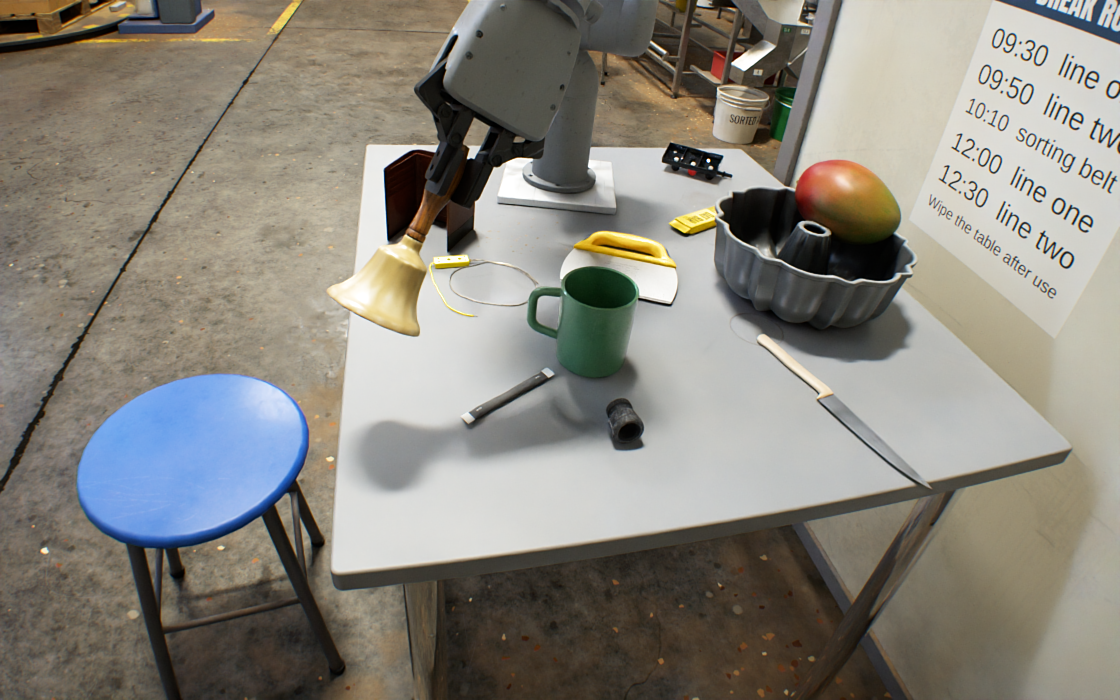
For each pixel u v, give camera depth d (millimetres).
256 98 3438
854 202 807
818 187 840
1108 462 673
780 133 3678
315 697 989
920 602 961
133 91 3380
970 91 863
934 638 927
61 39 4080
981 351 860
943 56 908
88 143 2744
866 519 1096
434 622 607
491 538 499
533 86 507
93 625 1019
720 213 833
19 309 1721
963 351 787
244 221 2295
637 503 543
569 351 666
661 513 536
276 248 2162
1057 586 727
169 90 3437
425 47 4744
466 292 788
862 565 1103
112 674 954
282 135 3021
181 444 857
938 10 910
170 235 2159
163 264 2006
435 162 503
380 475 539
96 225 2160
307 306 1906
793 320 774
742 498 558
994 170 831
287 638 1069
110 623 1030
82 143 2738
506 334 724
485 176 513
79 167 2532
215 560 1176
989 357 847
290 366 1675
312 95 3562
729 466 589
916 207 976
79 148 2690
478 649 1100
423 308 750
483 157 517
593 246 889
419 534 495
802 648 1152
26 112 3001
